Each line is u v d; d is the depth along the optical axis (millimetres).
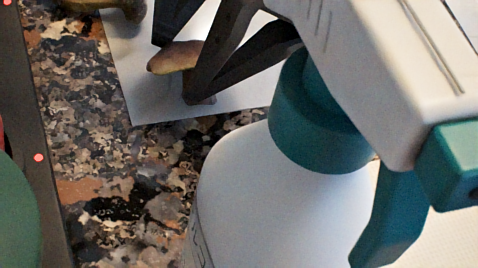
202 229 290
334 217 254
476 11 873
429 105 179
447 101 180
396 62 186
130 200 448
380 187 208
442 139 177
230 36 415
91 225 435
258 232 259
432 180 182
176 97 494
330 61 213
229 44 420
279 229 255
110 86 492
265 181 256
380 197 208
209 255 286
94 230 433
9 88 464
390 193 204
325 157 235
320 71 220
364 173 259
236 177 268
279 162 251
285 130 237
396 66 185
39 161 438
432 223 463
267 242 258
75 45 507
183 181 461
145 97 490
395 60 186
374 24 193
